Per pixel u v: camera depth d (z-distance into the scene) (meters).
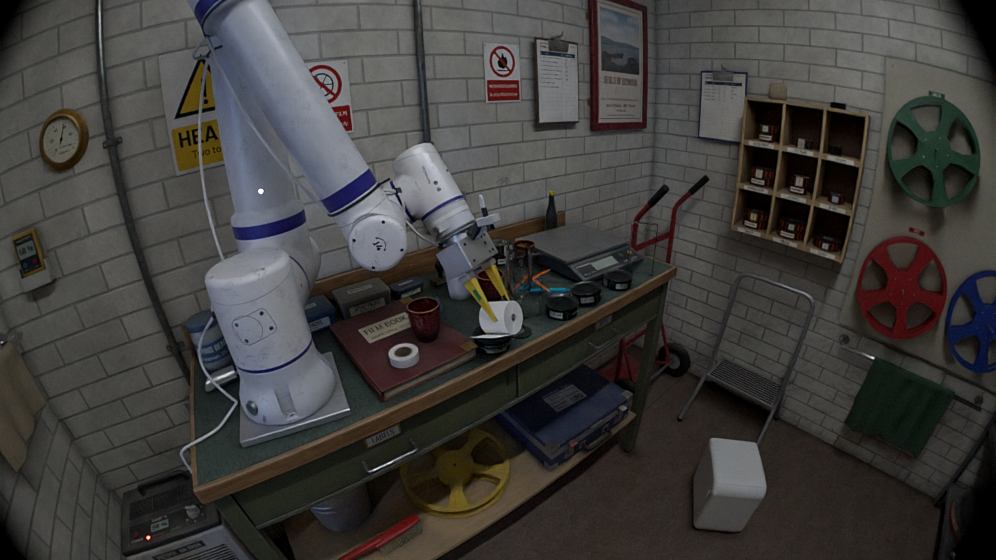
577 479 1.503
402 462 0.787
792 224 1.283
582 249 1.230
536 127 1.374
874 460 1.203
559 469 1.285
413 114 1.087
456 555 1.218
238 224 0.670
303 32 0.825
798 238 1.293
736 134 1.465
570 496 1.429
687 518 1.257
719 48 1.403
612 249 1.264
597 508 1.363
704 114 1.555
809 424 1.496
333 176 0.571
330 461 0.676
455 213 0.765
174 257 0.809
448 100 1.137
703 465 1.298
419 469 1.312
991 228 0.655
